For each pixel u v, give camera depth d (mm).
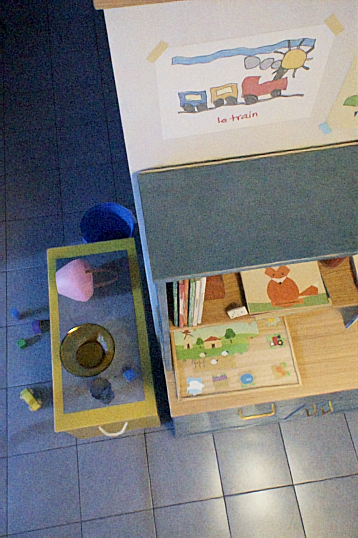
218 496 2268
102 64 3401
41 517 2236
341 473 2308
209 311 1279
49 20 3581
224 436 2376
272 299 1260
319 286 1275
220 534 2204
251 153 1041
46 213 2905
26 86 3318
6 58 3427
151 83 824
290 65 836
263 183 1002
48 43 3484
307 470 2313
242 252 936
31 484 2293
